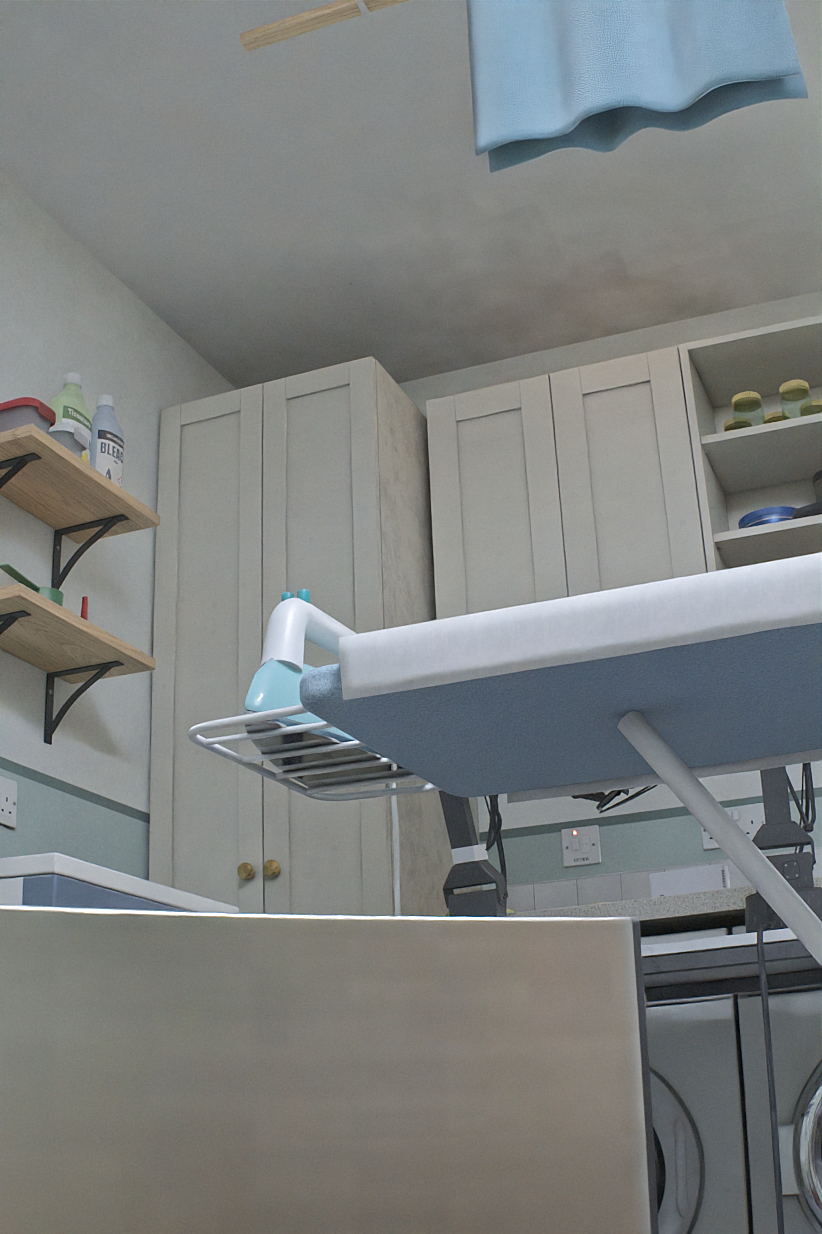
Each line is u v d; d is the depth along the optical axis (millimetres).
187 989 434
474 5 1747
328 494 3076
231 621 3070
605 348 3554
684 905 2435
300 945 449
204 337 3508
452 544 3188
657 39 1647
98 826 2822
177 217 3040
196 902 1918
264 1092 429
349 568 2998
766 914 2063
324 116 2748
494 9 1713
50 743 2710
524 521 3146
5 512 2700
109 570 3024
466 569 3165
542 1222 439
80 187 2920
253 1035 435
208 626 3089
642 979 478
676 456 3045
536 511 3134
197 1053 428
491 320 3482
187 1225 408
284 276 3274
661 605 1012
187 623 3113
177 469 3248
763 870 1085
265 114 2735
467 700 1127
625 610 1022
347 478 3070
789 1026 2343
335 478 3082
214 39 2525
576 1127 453
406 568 3115
